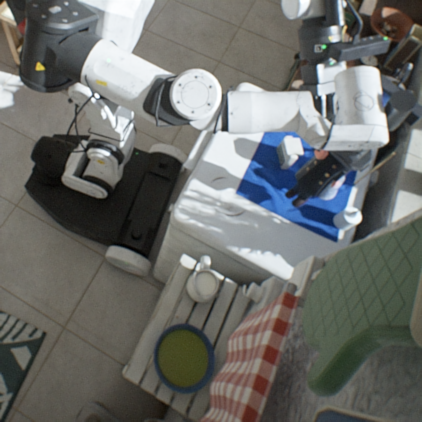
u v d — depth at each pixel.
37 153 1.746
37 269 1.838
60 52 0.683
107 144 1.379
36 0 0.695
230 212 1.106
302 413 0.539
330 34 0.840
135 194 1.842
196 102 0.629
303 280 0.716
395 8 1.629
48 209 1.811
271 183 1.152
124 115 1.384
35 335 1.703
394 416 0.363
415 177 1.118
